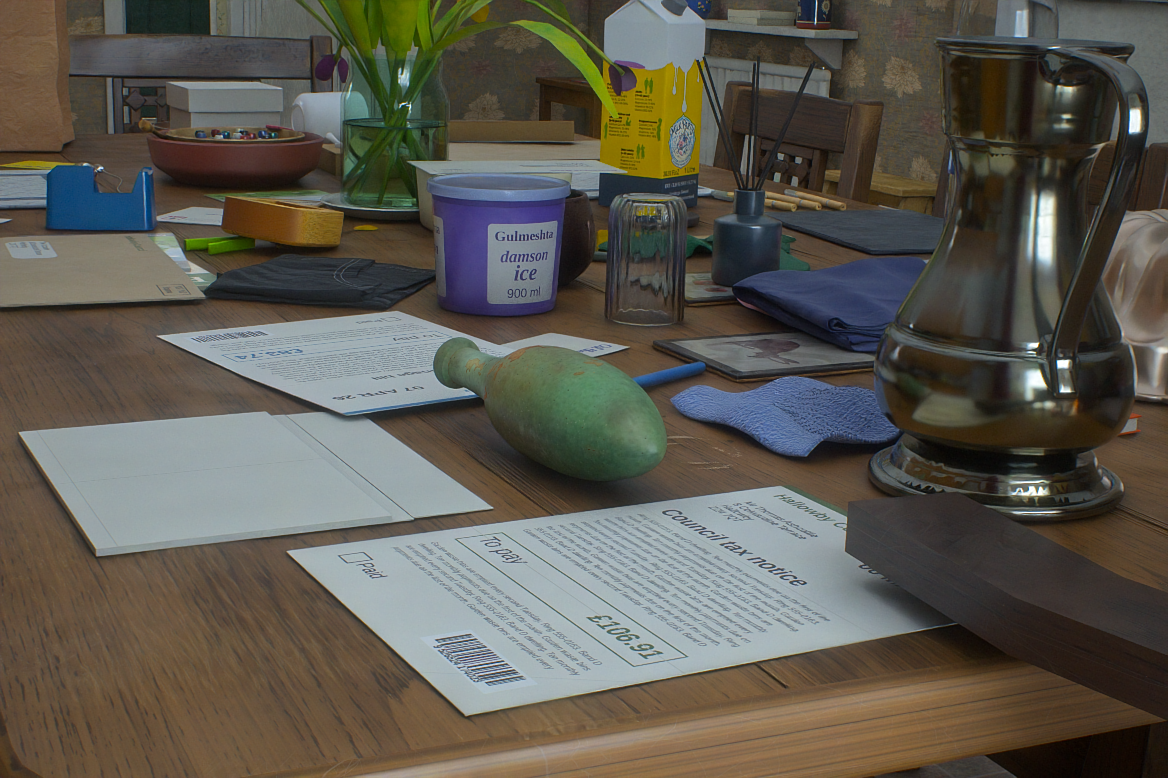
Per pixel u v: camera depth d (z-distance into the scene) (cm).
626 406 94.5
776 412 109.2
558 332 139.1
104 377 119.7
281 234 168.8
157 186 217.9
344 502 92.4
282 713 67.5
